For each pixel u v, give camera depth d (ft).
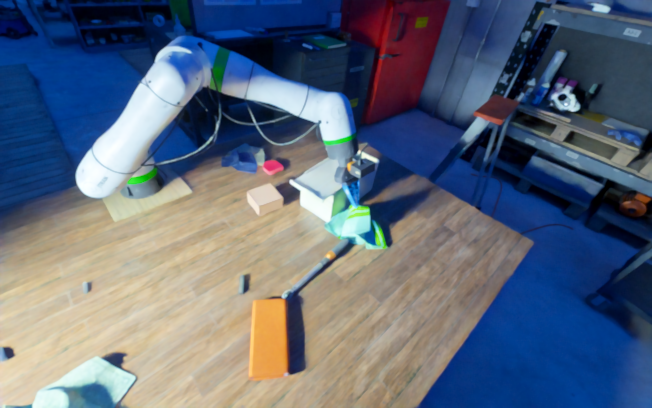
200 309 2.646
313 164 4.569
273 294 2.828
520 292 6.260
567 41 8.540
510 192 9.040
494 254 3.501
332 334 2.590
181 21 8.436
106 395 2.091
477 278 3.208
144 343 2.387
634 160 7.608
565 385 4.922
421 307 2.875
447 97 12.085
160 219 3.411
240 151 4.532
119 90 11.809
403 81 11.188
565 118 7.754
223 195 3.828
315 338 2.550
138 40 15.749
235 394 2.182
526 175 8.919
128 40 15.513
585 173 8.859
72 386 2.066
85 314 2.516
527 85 8.148
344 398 2.230
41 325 2.415
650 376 5.173
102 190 2.808
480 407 4.555
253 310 2.604
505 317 5.776
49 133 8.517
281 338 2.438
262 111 11.621
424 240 3.564
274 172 4.241
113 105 10.808
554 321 5.813
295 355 2.429
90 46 14.672
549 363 5.175
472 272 3.264
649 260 7.372
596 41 8.106
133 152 2.622
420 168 9.579
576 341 5.538
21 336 2.339
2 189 6.655
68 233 3.136
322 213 3.618
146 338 2.417
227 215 3.563
